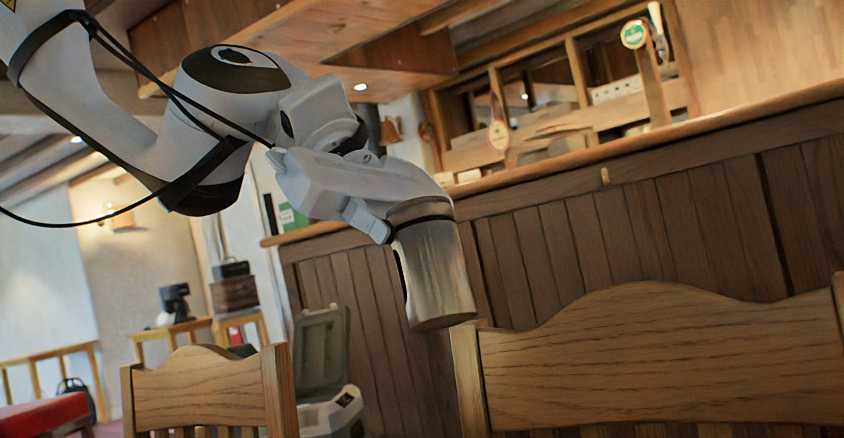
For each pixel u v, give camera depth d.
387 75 4.058
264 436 2.241
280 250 3.325
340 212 0.678
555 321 0.628
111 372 6.650
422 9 3.059
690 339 0.555
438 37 4.349
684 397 0.557
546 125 4.288
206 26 3.064
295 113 0.704
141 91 3.388
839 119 1.926
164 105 4.154
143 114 4.039
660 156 2.225
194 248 7.571
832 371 0.495
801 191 2.015
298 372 2.620
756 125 2.051
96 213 6.829
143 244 7.135
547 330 0.633
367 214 0.660
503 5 4.326
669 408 0.564
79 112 0.768
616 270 2.368
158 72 3.305
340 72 3.774
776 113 2.046
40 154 5.117
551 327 0.631
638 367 0.581
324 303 3.212
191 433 2.471
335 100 0.724
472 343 0.680
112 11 3.178
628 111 3.979
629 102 3.971
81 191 6.761
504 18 4.338
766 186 2.068
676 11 3.757
